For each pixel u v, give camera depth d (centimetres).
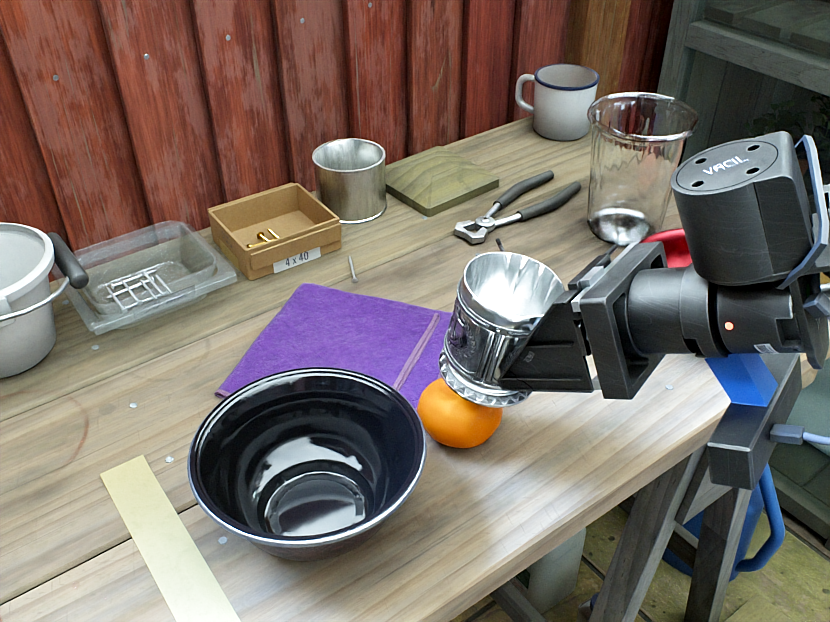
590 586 145.8
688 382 73.9
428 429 66.1
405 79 115.8
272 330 78.4
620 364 50.4
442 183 99.2
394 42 111.0
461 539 60.5
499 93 128.0
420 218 96.7
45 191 92.6
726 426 49.0
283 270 88.4
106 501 63.6
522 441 68.3
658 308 50.0
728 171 43.7
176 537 60.8
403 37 111.9
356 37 105.7
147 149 96.1
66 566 59.1
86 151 92.4
